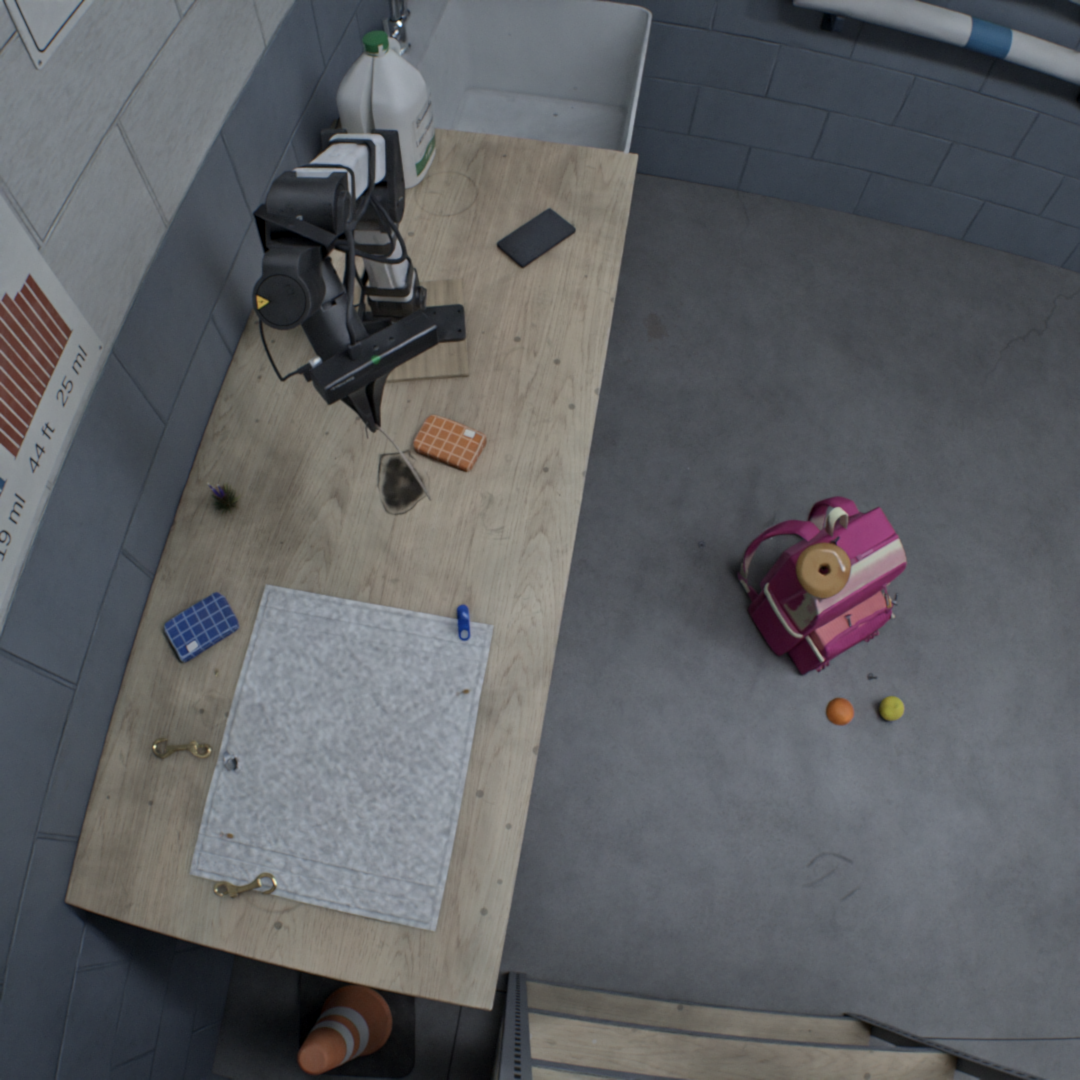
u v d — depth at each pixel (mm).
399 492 1291
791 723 2075
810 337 2499
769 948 1876
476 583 1241
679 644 2143
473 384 1363
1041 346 2529
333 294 814
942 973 1849
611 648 2136
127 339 1040
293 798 1117
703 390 2417
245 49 1157
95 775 1126
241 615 1214
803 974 1853
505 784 1138
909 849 1962
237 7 1093
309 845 1095
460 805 1125
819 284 2576
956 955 1864
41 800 987
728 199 2695
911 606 2194
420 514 1278
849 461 2347
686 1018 1728
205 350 1275
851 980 1846
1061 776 2028
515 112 2076
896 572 1885
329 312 816
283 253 733
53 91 759
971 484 2333
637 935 1885
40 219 802
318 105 1500
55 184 811
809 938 1884
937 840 1970
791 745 2055
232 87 1152
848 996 1832
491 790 1134
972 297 2588
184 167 1080
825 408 2408
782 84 2274
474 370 1372
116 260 971
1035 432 2407
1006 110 2144
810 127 2400
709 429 2370
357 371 758
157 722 1152
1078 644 2162
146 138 966
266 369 1366
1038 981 1833
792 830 1979
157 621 1206
